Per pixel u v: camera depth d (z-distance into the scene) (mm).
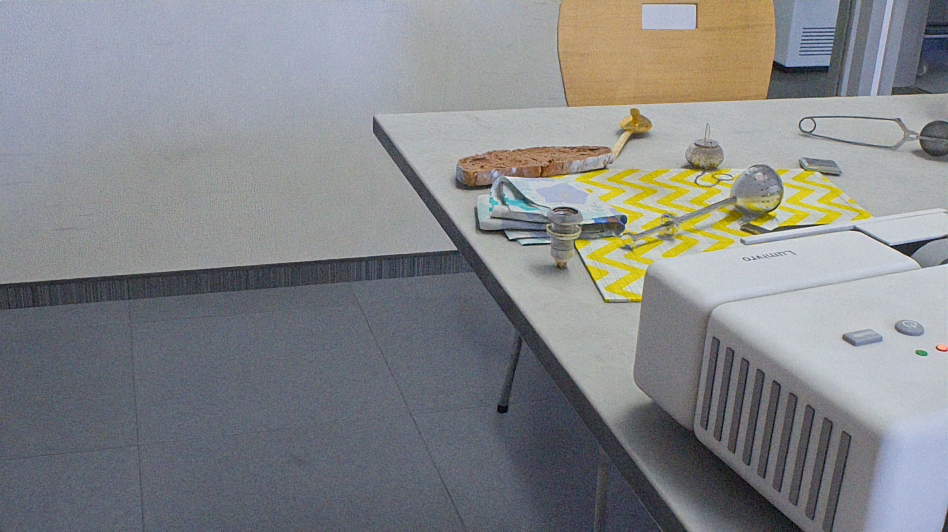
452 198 1129
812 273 720
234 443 2067
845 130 1414
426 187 1164
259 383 2269
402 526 1863
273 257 2657
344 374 2318
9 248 2472
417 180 1196
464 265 2801
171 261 2590
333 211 2654
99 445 2040
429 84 2599
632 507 1938
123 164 2472
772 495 640
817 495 603
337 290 2683
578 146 1243
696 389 702
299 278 2690
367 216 2684
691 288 696
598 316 898
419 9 2524
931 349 629
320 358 2375
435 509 1910
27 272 2505
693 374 699
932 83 4847
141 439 2064
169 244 2573
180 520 1850
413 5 2516
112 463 1990
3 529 1805
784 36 4837
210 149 2514
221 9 2402
